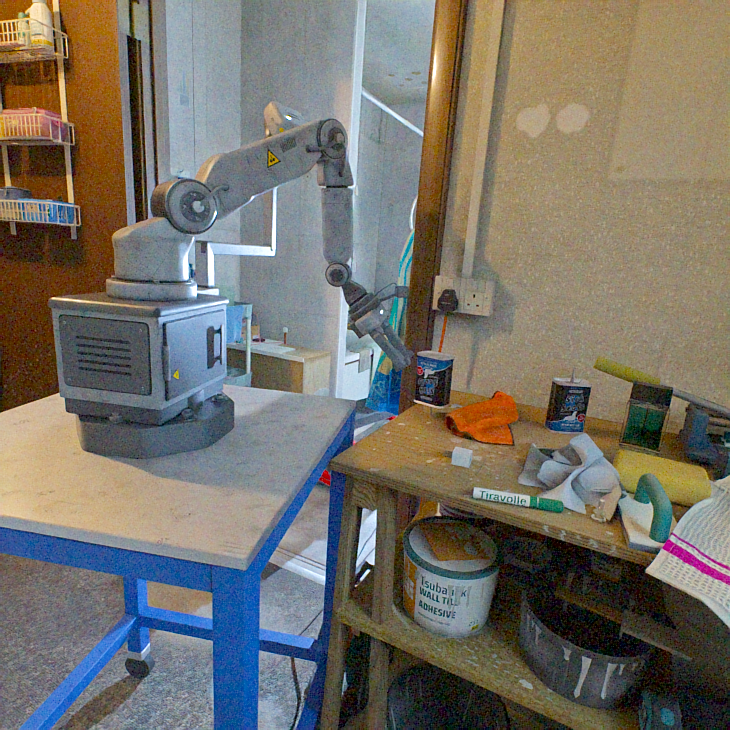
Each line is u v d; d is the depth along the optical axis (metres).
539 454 0.778
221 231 2.593
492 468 0.785
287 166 0.793
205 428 0.698
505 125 1.074
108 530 0.493
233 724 0.520
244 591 0.476
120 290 0.654
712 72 0.895
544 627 0.715
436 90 1.116
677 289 0.984
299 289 2.601
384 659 0.863
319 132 0.818
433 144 1.139
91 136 1.555
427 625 0.815
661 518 0.578
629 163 0.981
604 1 0.949
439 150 1.134
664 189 0.962
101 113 1.523
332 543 1.035
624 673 0.678
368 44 2.851
